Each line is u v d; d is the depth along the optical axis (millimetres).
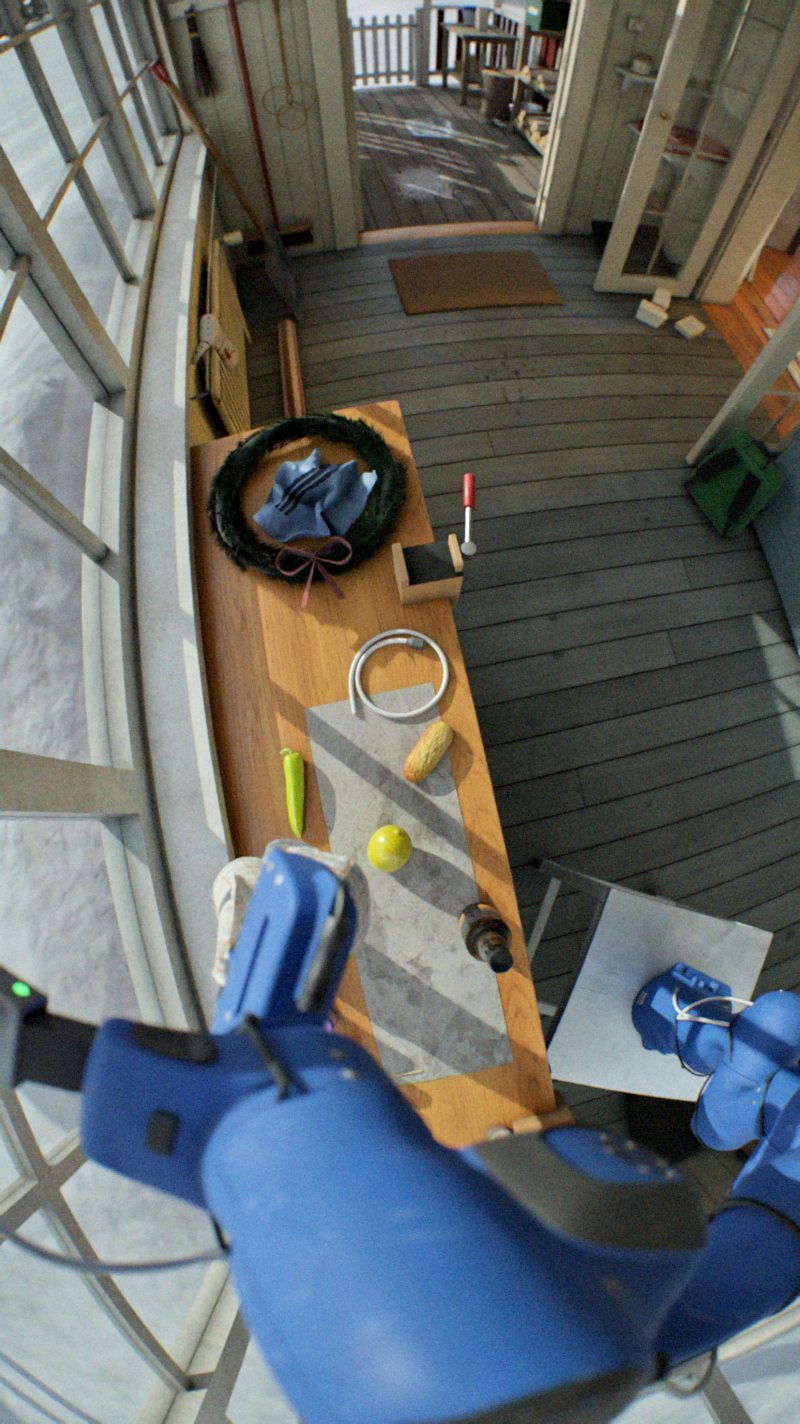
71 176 530
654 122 1034
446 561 786
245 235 1782
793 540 1530
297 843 498
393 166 2186
